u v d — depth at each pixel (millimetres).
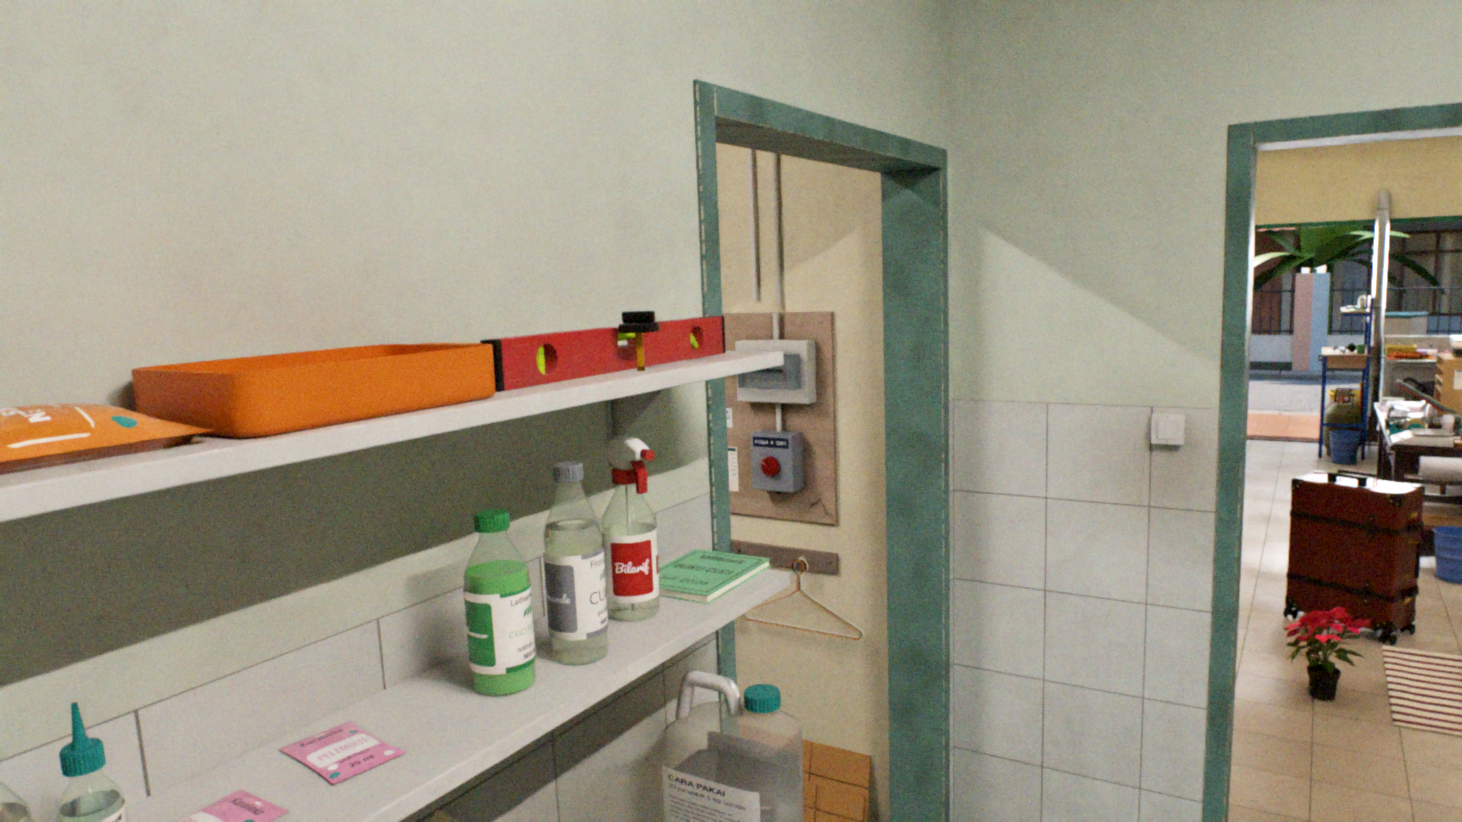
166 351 810
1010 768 2619
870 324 2654
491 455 1139
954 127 2453
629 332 1080
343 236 953
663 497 1444
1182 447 2272
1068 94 2295
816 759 2934
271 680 906
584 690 999
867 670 2814
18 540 719
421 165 1032
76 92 739
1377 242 8823
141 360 792
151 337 798
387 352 973
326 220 936
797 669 2944
